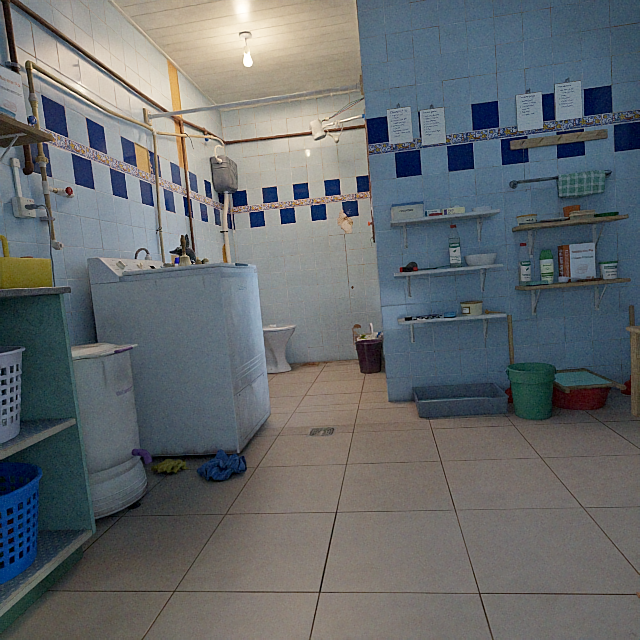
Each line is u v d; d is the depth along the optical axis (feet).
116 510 5.388
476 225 8.837
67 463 4.641
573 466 5.745
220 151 14.043
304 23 9.910
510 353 8.622
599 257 8.602
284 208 14.359
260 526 4.988
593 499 4.929
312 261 14.404
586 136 8.382
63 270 6.804
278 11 9.385
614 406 7.855
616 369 8.755
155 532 5.064
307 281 14.485
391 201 9.002
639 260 8.518
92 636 3.586
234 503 5.575
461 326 9.060
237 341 7.267
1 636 3.677
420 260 9.039
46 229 6.525
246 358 7.649
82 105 7.552
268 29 10.017
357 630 3.401
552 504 4.901
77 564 4.587
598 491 5.086
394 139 8.857
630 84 8.254
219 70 11.688
